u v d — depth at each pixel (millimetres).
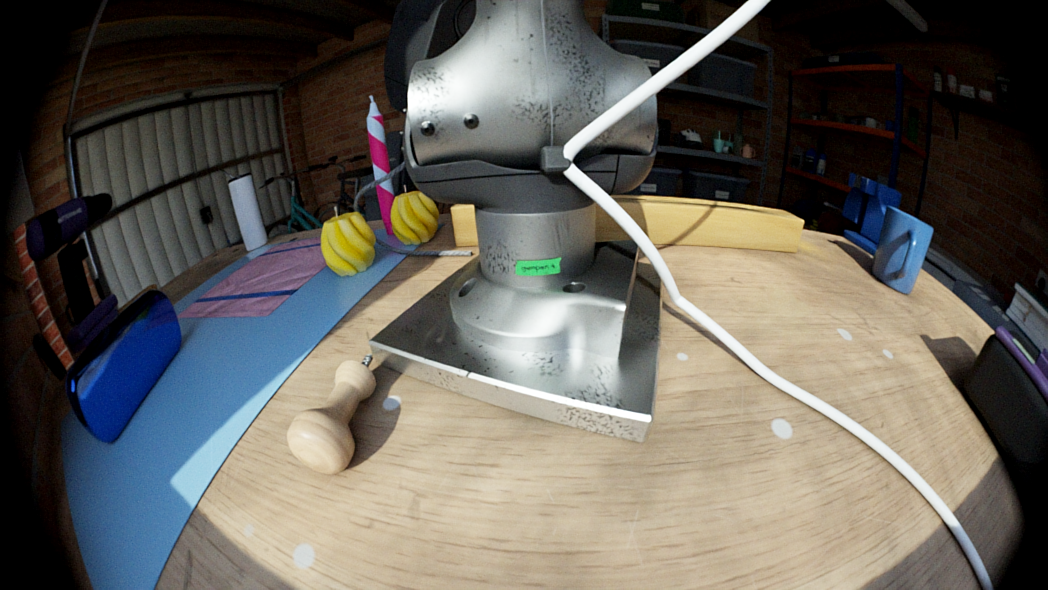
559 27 84
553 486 102
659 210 286
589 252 154
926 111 493
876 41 625
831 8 636
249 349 173
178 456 83
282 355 168
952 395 72
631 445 114
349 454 100
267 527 73
